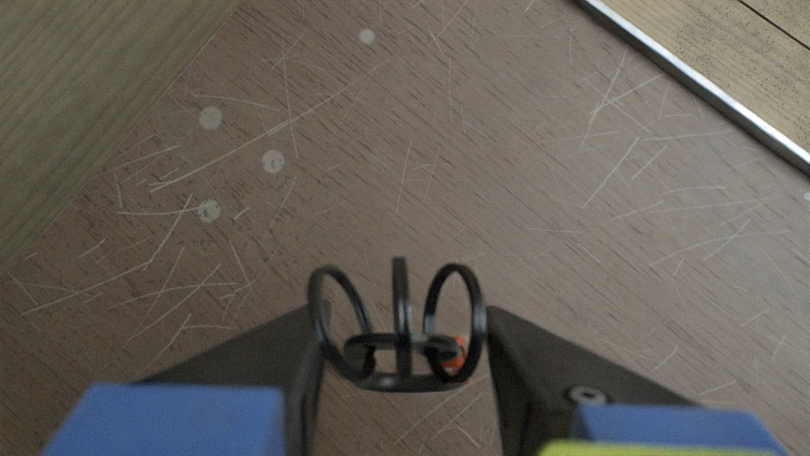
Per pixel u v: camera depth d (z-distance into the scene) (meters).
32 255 0.267
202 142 0.262
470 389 0.238
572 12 0.247
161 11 0.432
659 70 0.241
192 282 0.257
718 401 0.227
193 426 0.060
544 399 0.084
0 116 0.384
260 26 0.264
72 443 0.057
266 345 0.100
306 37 0.261
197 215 0.259
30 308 0.265
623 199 0.238
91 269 0.263
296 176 0.255
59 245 0.266
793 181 0.231
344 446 0.242
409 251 0.246
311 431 0.100
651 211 0.236
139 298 0.259
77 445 0.057
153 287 0.259
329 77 0.258
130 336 0.258
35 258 0.267
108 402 0.063
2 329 0.266
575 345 0.108
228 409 0.063
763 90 0.762
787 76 0.760
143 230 0.262
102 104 0.451
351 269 0.249
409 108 0.252
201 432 0.060
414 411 0.240
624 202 0.238
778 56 0.764
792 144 0.224
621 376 0.094
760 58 0.766
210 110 0.263
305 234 0.253
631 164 0.239
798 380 0.224
